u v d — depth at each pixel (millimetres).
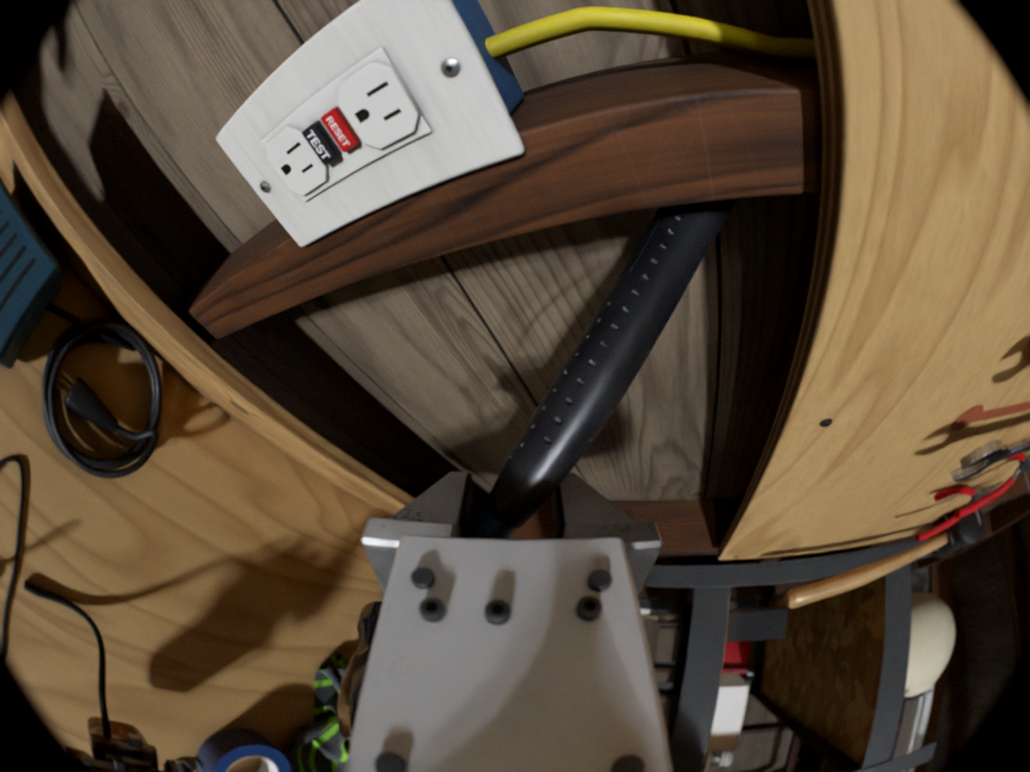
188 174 209
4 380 92
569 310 282
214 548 280
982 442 124
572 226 221
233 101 160
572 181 111
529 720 53
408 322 331
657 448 438
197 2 87
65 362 156
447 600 79
